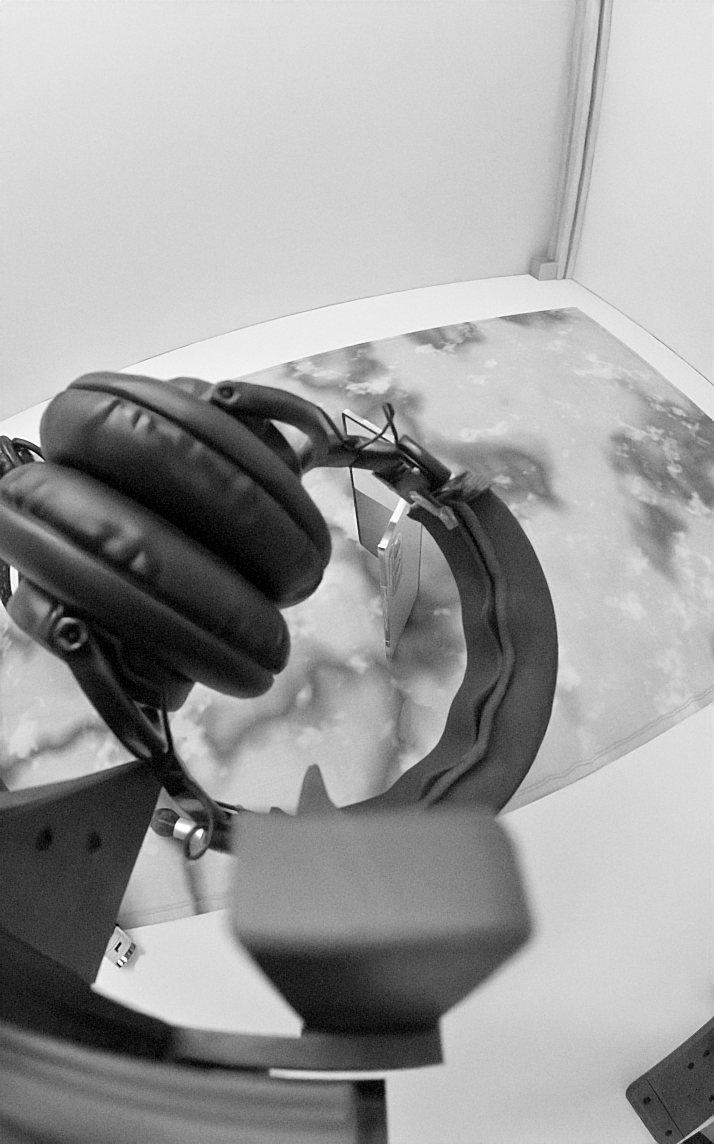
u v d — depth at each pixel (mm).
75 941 77
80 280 531
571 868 279
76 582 90
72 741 354
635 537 422
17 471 100
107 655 104
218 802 142
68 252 491
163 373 646
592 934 250
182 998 244
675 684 341
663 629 368
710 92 306
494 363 588
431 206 609
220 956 262
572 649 368
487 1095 195
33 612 100
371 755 338
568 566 411
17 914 62
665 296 567
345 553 437
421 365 593
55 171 395
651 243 539
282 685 369
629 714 333
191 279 599
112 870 99
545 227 680
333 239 618
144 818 121
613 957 239
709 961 221
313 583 141
